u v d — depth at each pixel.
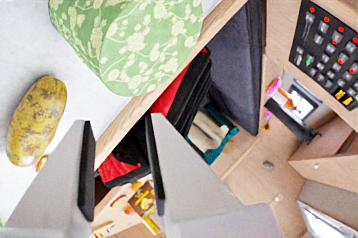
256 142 2.332
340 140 0.879
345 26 0.279
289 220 2.061
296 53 0.478
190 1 0.126
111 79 0.127
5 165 0.209
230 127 1.824
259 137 2.331
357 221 0.773
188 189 0.053
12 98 0.170
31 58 0.161
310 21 0.337
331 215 1.087
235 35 0.514
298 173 2.128
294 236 2.005
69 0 0.121
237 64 0.693
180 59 0.163
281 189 2.157
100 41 0.107
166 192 0.052
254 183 2.265
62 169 0.055
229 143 2.278
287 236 2.030
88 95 0.240
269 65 0.828
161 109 0.317
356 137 0.780
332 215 1.073
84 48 0.120
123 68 0.128
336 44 0.333
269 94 1.084
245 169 2.326
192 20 0.141
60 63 0.186
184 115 0.357
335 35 0.311
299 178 2.115
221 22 0.286
